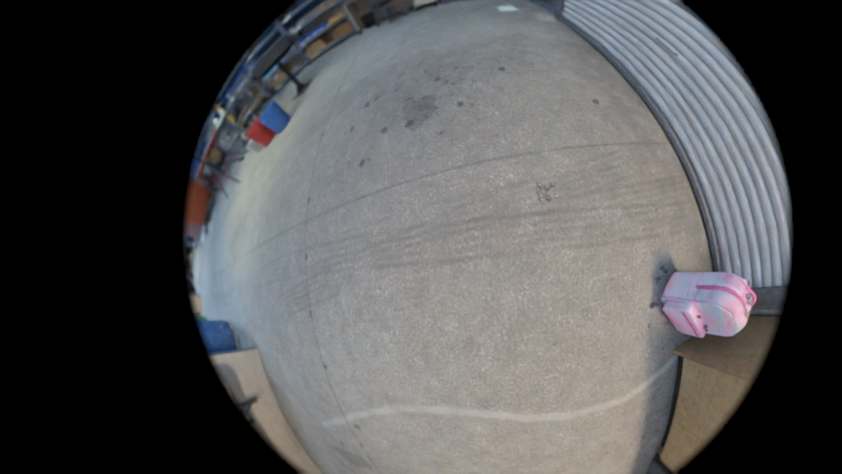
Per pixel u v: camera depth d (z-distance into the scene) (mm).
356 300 804
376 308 790
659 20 352
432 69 1091
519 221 817
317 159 1023
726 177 494
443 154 911
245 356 579
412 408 677
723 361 287
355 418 660
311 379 718
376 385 710
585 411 614
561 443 577
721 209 577
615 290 726
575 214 804
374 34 1530
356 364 737
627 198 798
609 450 513
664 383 578
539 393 663
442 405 677
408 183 896
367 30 1672
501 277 779
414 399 689
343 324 784
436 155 914
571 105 927
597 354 676
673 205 768
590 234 782
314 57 1677
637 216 777
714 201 624
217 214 1368
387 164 933
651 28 457
